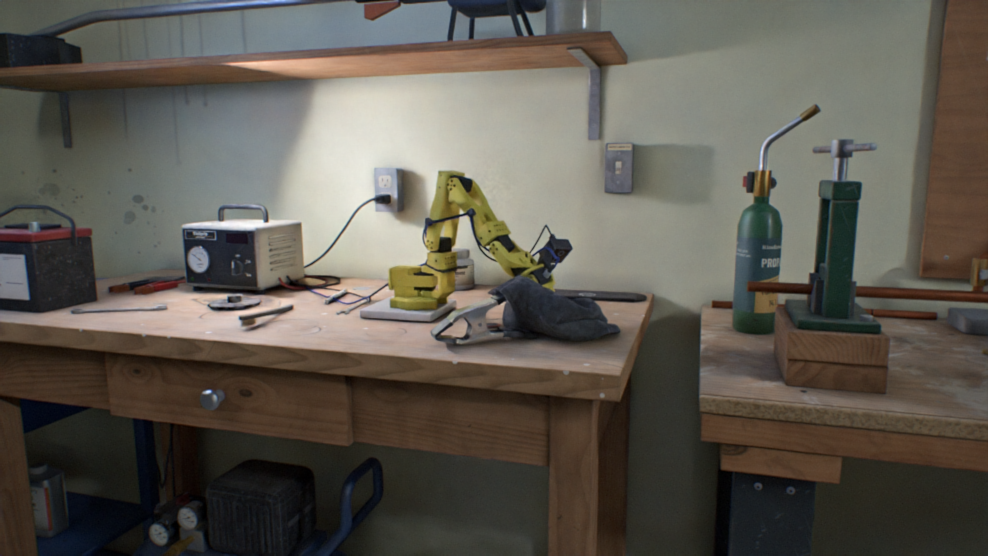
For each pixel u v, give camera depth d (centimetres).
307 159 167.3
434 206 117.5
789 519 88.4
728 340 113.9
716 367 98.4
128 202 186.0
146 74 152.1
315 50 131.0
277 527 137.4
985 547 135.4
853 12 127.8
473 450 101.4
